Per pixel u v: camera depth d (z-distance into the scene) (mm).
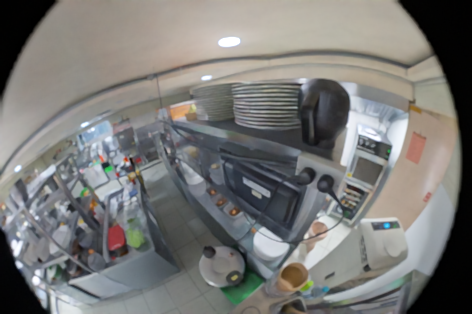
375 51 324
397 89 356
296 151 317
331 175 225
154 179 3428
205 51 1033
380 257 185
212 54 1165
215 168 901
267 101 390
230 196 804
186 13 357
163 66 1197
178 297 962
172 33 534
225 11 390
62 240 351
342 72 801
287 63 1182
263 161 391
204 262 950
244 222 1092
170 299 920
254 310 457
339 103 204
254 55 1316
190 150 1031
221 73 1814
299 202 430
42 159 1445
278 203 466
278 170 461
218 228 1284
